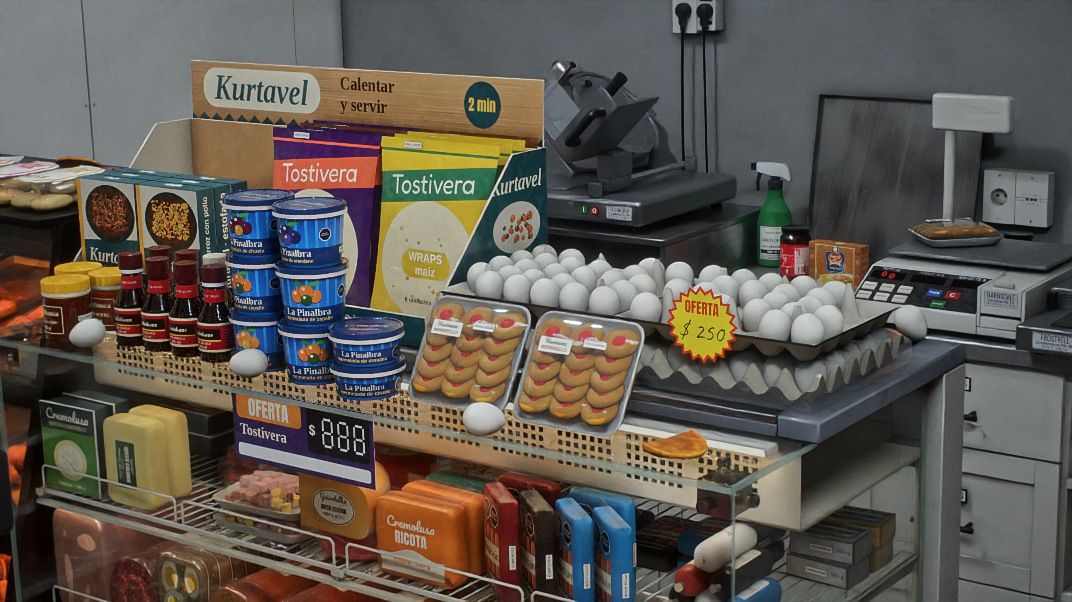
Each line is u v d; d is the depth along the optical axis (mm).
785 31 4338
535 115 2798
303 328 2534
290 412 2539
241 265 2595
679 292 2478
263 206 2573
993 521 3671
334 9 5131
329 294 2536
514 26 4809
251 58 4884
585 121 4031
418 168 2797
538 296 2497
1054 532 3588
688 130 4553
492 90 2840
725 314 2315
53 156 4382
